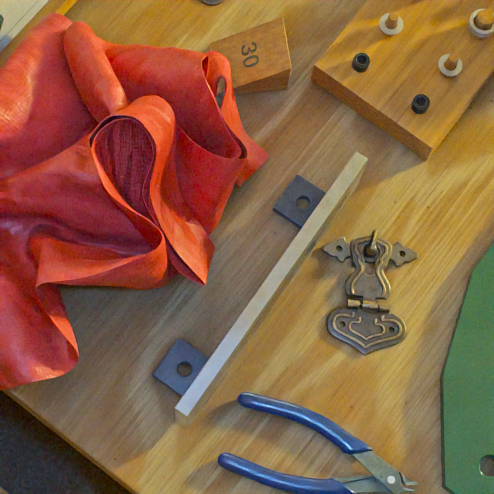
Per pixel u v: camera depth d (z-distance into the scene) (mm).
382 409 783
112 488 1645
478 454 768
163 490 761
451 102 823
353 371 790
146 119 710
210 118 763
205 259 776
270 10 864
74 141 815
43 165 765
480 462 776
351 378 788
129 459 766
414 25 839
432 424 782
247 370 787
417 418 782
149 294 799
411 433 779
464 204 827
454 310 805
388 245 811
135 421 773
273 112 841
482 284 801
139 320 793
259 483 765
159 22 858
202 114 771
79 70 789
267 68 823
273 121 839
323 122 840
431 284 809
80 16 856
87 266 701
